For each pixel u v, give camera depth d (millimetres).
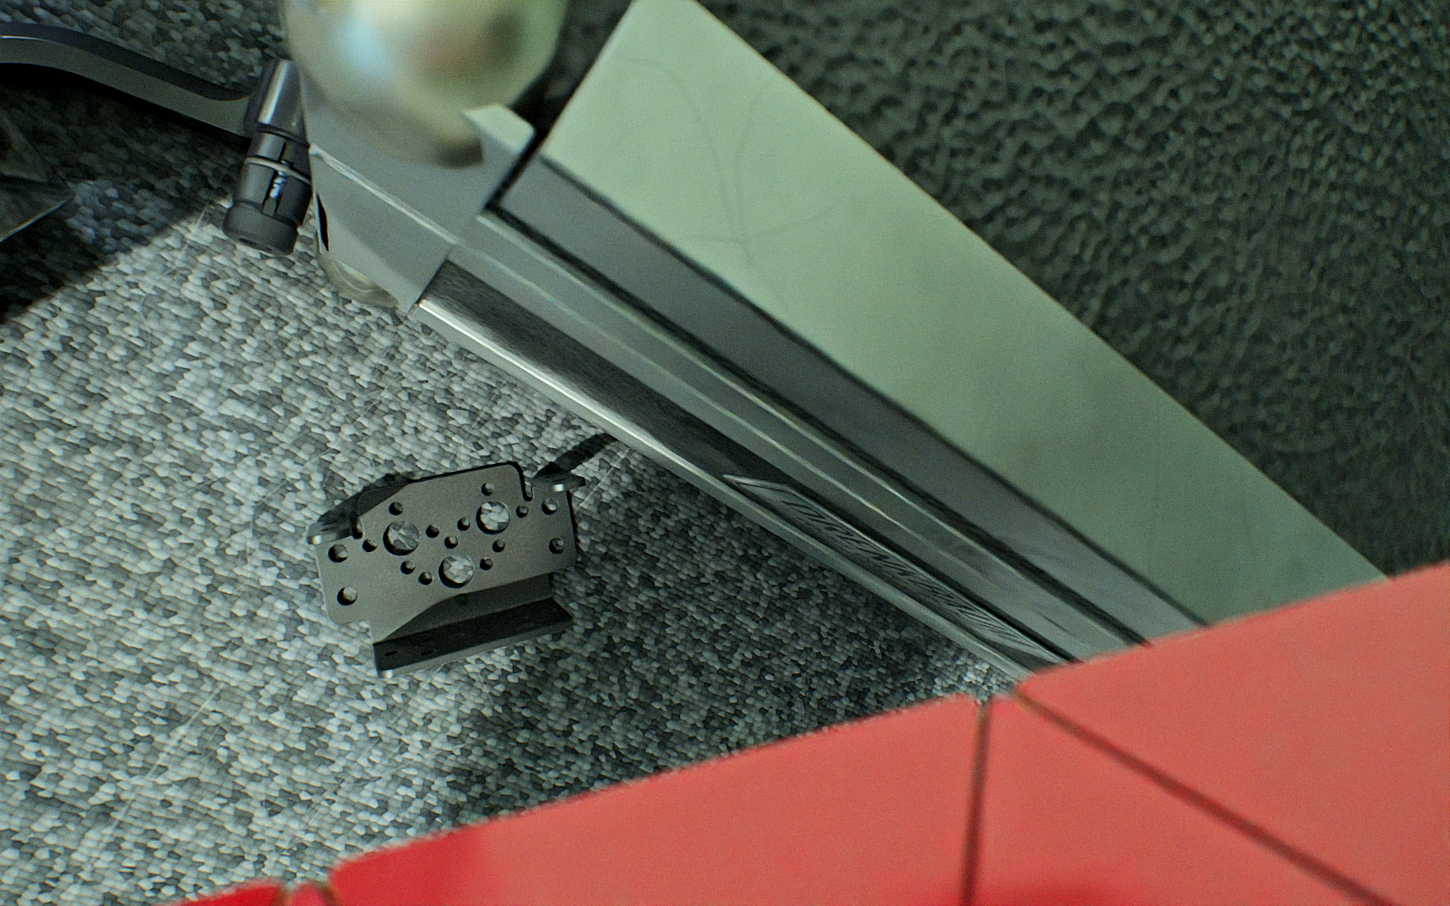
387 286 177
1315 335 113
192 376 188
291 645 195
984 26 92
